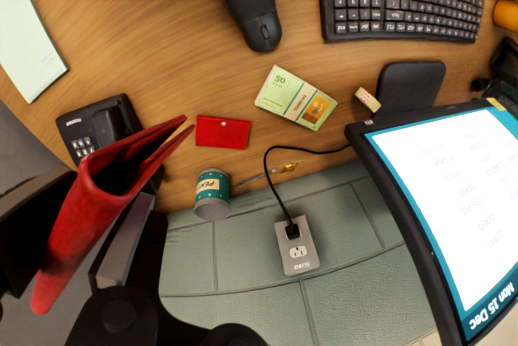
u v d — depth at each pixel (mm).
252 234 414
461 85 294
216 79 252
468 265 93
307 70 262
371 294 259
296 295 300
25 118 175
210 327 286
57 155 265
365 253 314
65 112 209
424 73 257
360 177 434
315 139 385
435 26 174
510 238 82
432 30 181
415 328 187
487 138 159
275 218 427
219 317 299
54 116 204
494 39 174
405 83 276
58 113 204
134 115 255
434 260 109
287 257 321
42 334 113
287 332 256
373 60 253
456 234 113
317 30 212
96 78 193
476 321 61
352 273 297
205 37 200
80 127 219
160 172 346
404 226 142
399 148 187
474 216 114
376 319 226
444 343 70
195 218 487
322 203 419
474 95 321
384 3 163
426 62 241
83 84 191
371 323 225
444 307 83
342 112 337
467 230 110
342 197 413
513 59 160
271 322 275
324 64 256
